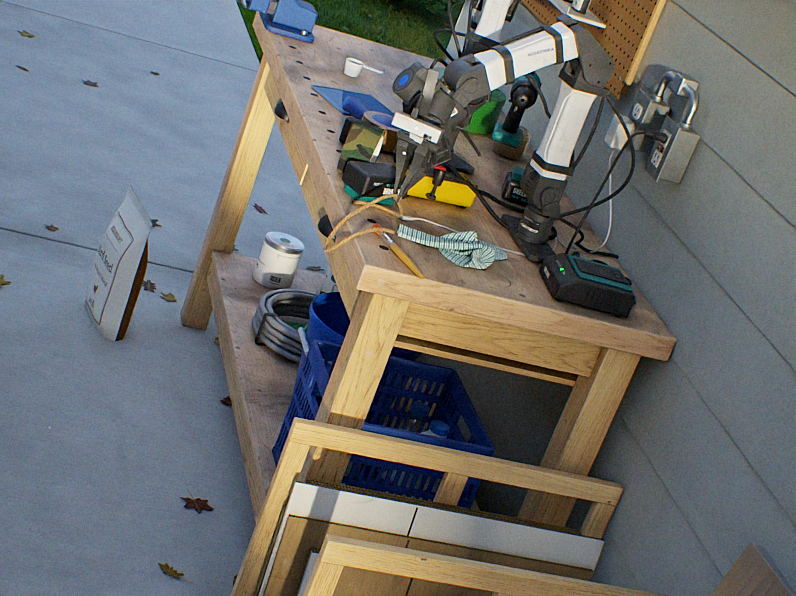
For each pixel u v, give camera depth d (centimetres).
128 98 593.9
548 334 286.4
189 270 467.3
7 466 338.5
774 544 244.1
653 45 324.4
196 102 618.3
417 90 279.1
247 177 415.7
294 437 272.6
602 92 290.7
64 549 318.2
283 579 275.3
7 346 386.8
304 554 274.7
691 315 284.4
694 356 279.8
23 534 318.0
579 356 289.8
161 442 370.1
